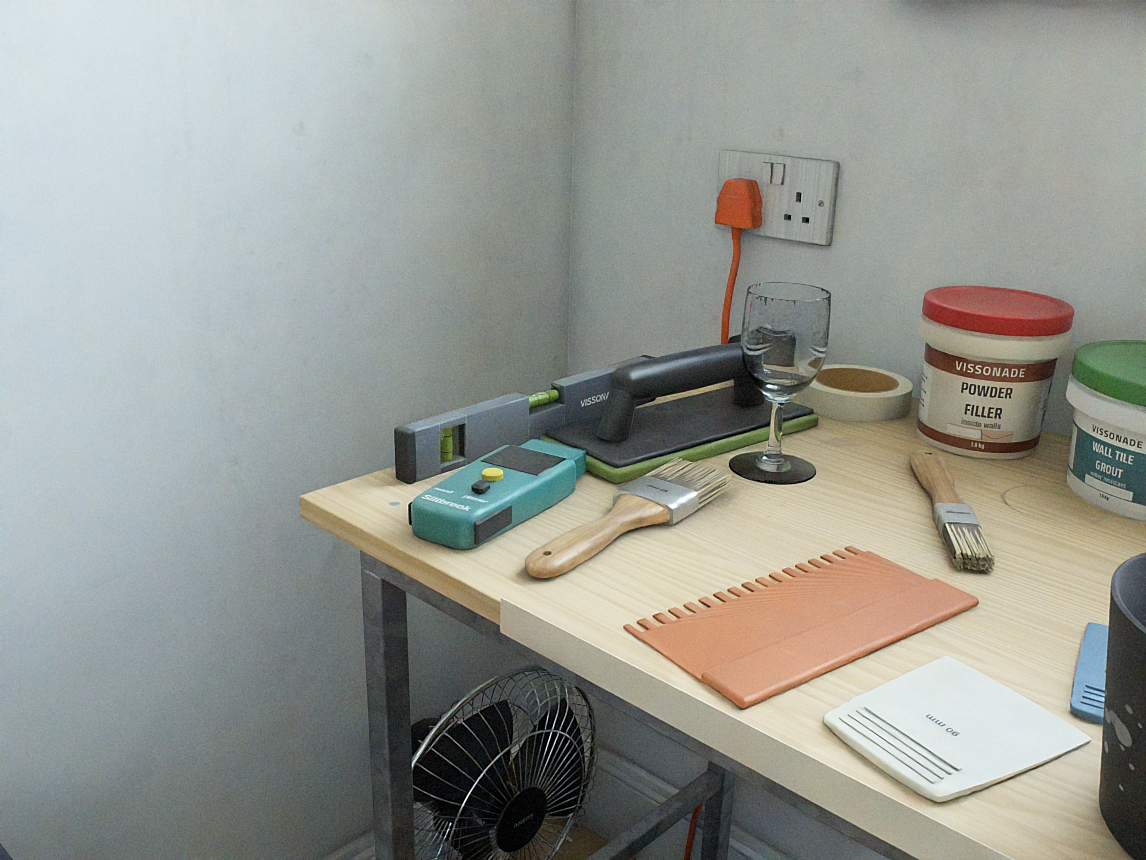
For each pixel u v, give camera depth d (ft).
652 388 2.843
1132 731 1.417
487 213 4.114
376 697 2.757
